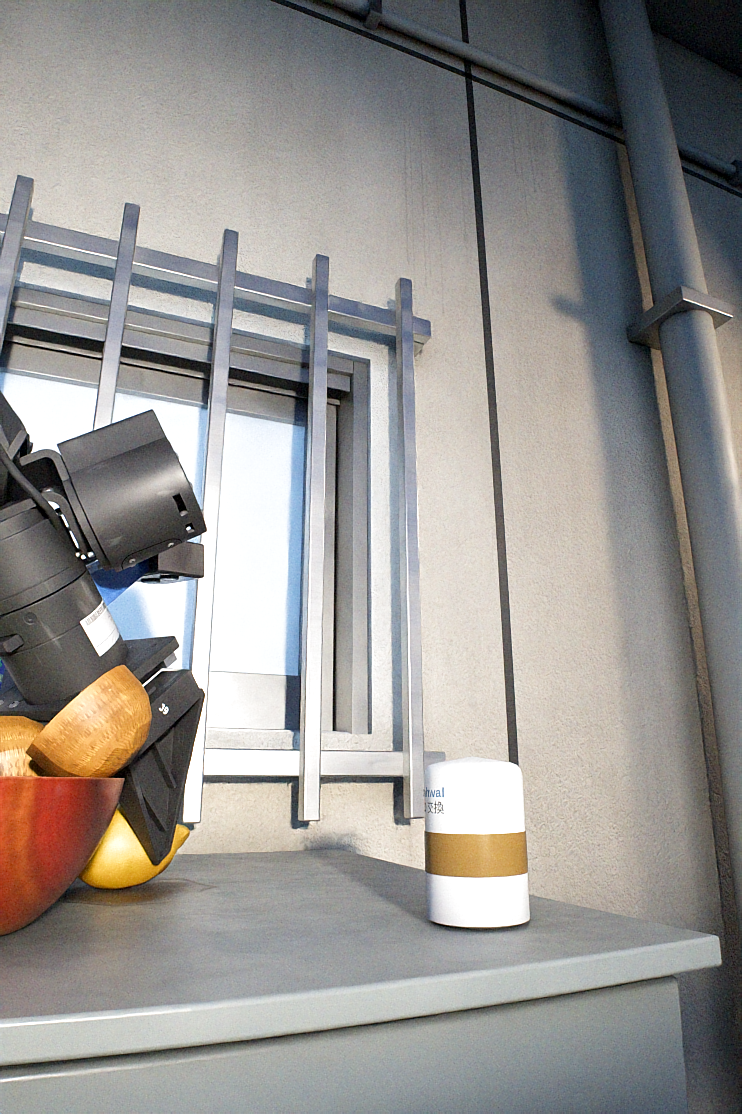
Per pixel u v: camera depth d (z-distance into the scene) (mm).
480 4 1159
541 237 1044
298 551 829
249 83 906
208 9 916
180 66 870
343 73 980
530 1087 243
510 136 1085
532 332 979
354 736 719
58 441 755
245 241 834
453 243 968
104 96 813
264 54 932
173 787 408
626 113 1127
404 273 917
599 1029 260
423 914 340
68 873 286
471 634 806
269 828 661
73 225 752
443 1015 240
